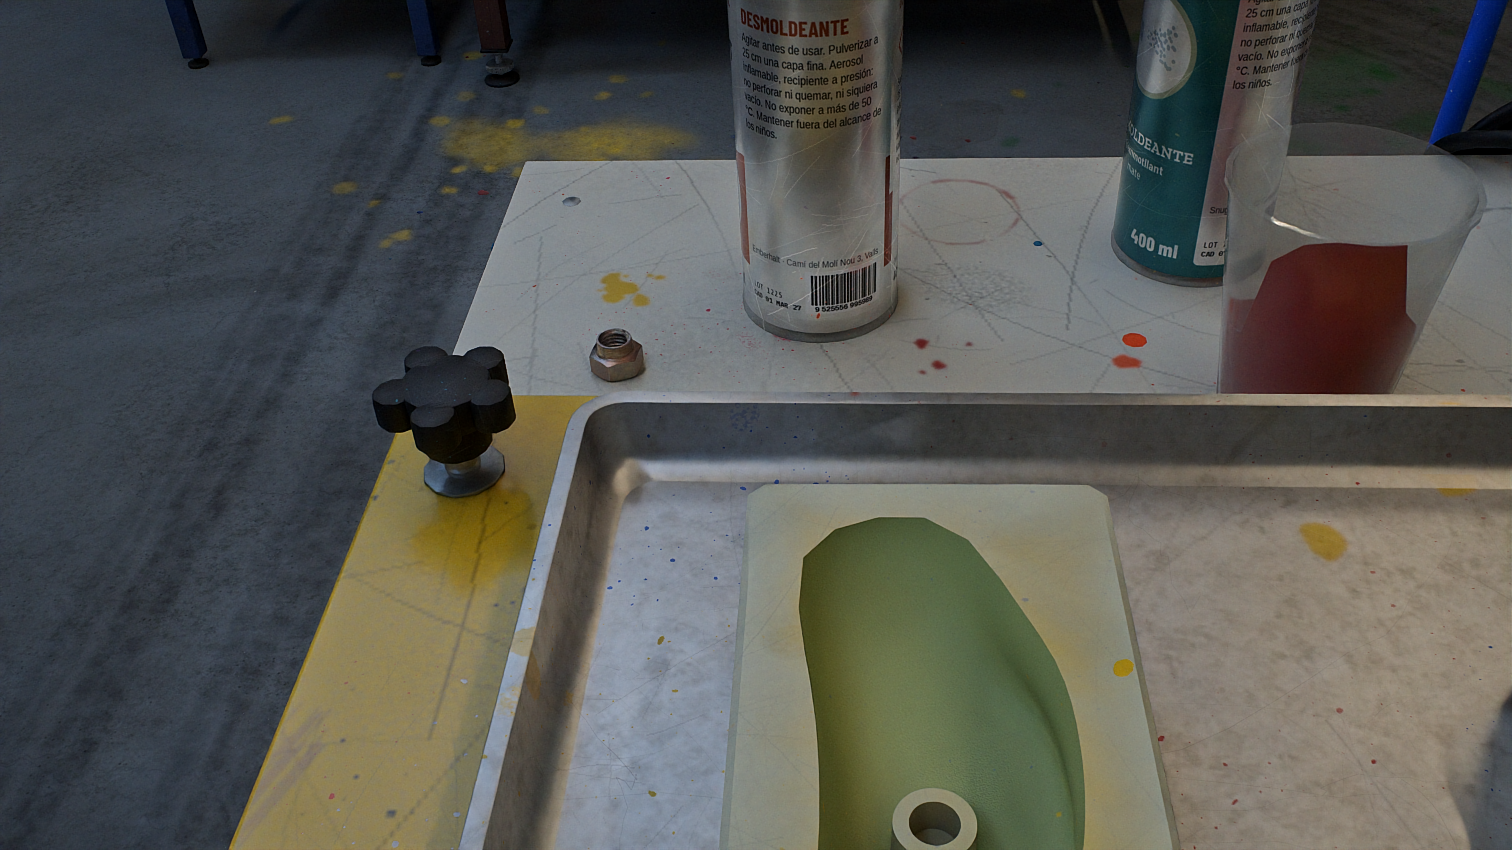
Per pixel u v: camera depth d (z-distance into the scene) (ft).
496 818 1.055
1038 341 1.880
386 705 1.233
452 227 7.861
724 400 1.413
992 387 1.808
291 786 1.171
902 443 1.423
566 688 1.224
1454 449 1.386
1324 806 1.111
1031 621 1.047
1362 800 1.114
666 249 2.093
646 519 1.396
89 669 5.439
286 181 8.339
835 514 1.145
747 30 1.661
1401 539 1.334
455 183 8.241
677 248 2.094
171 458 6.402
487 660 1.269
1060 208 2.138
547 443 1.500
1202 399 1.384
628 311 1.972
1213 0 1.717
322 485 6.217
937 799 1.020
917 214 2.141
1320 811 1.107
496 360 1.420
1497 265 1.975
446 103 9.044
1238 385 1.670
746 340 1.908
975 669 1.131
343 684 1.254
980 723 1.111
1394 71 8.865
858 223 1.795
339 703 1.237
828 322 1.879
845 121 1.698
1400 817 1.100
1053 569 1.088
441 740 1.201
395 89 9.229
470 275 7.476
